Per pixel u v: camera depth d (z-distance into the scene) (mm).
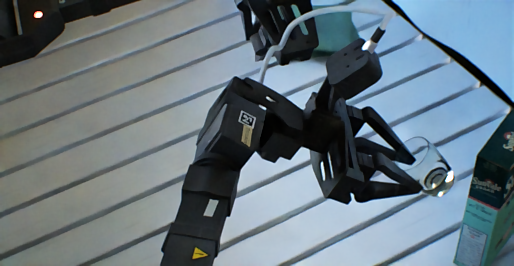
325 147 1189
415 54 1645
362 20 1697
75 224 1398
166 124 1523
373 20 1698
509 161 1242
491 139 1265
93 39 1644
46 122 1531
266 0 1234
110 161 1470
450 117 1551
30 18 1111
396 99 1574
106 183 1442
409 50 1651
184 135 1512
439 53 1648
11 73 1585
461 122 1545
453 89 1593
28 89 1564
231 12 1700
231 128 1073
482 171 1255
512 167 1240
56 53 1619
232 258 1361
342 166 1140
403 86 1594
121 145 1491
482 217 1296
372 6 1722
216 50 1637
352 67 1127
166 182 1449
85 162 1467
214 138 1074
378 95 1579
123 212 1408
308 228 1399
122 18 1681
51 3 1120
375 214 1420
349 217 1415
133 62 1611
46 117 1526
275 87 1583
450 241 1392
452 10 1620
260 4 1231
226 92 1120
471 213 1302
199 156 1083
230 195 1053
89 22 1671
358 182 1140
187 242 1012
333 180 1148
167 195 1431
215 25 1676
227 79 1592
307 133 1176
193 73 1598
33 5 1123
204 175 1069
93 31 1657
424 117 1550
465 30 1620
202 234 1018
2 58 1112
